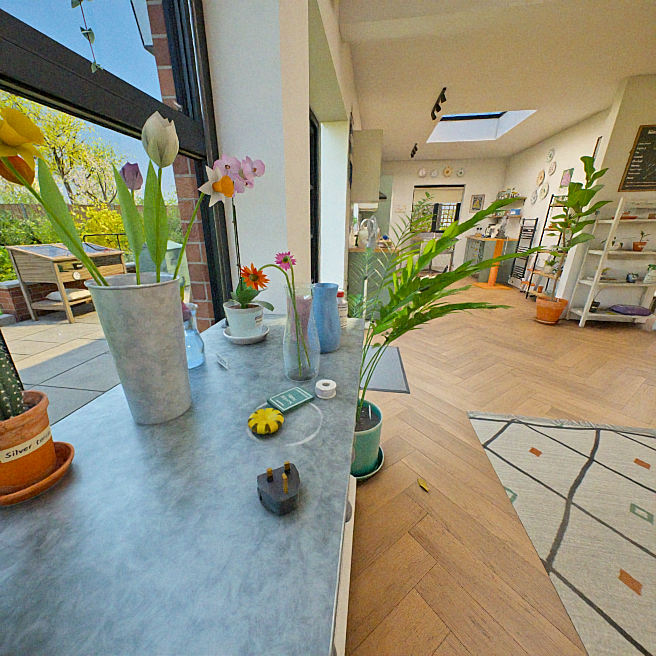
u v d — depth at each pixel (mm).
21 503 358
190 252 1133
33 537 320
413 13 1836
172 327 468
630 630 946
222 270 897
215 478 391
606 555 1151
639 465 1578
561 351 2980
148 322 437
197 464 414
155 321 442
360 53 2678
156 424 495
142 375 460
